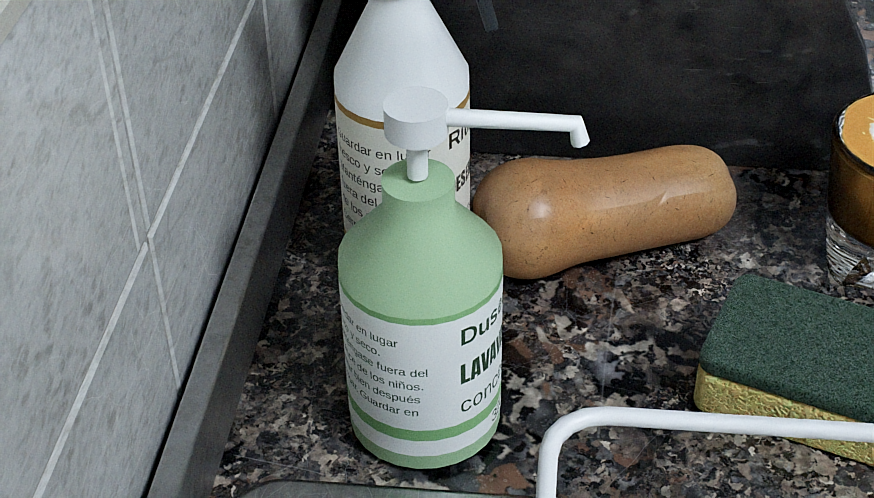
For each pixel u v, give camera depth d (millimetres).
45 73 409
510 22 701
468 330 531
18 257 396
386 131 499
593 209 647
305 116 719
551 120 493
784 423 431
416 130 490
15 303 396
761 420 432
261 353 633
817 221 708
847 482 571
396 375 540
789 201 721
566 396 611
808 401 570
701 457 583
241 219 664
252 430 596
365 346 540
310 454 585
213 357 574
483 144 751
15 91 388
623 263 682
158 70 519
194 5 562
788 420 432
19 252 397
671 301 660
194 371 568
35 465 418
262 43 686
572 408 605
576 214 642
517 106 733
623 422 435
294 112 717
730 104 719
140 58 497
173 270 554
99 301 468
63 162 427
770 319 603
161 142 528
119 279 487
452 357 536
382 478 574
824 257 685
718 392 590
